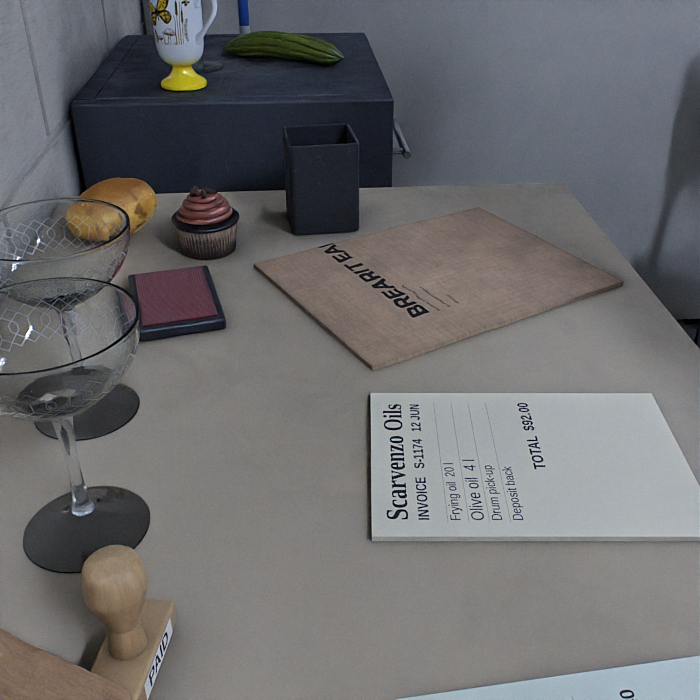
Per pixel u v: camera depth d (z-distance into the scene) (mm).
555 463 543
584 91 1705
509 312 715
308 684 405
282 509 510
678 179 1828
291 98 1021
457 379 635
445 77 1663
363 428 581
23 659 380
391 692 401
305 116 1025
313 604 447
